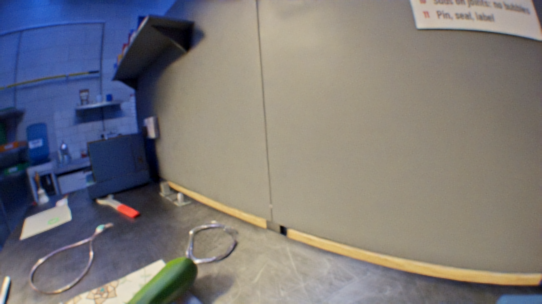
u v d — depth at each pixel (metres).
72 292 0.188
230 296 0.249
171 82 0.608
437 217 0.210
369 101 0.250
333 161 0.307
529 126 0.097
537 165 0.092
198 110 0.524
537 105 0.081
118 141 0.690
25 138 1.114
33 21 0.828
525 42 0.069
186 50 0.506
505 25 0.084
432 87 0.188
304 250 0.349
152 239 0.394
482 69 0.133
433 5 0.147
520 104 0.102
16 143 0.878
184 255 0.345
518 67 0.091
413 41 0.187
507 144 0.127
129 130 2.197
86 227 0.413
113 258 0.308
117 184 0.697
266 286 0.268
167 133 0.697
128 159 0.732
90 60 1.628
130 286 0.244
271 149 0.385
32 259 0.216
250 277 0.289
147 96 0.797
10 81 0.819
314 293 0.244
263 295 0.250
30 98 1.100
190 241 0.388
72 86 1.519
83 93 1.601
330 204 0.326
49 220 0.410
